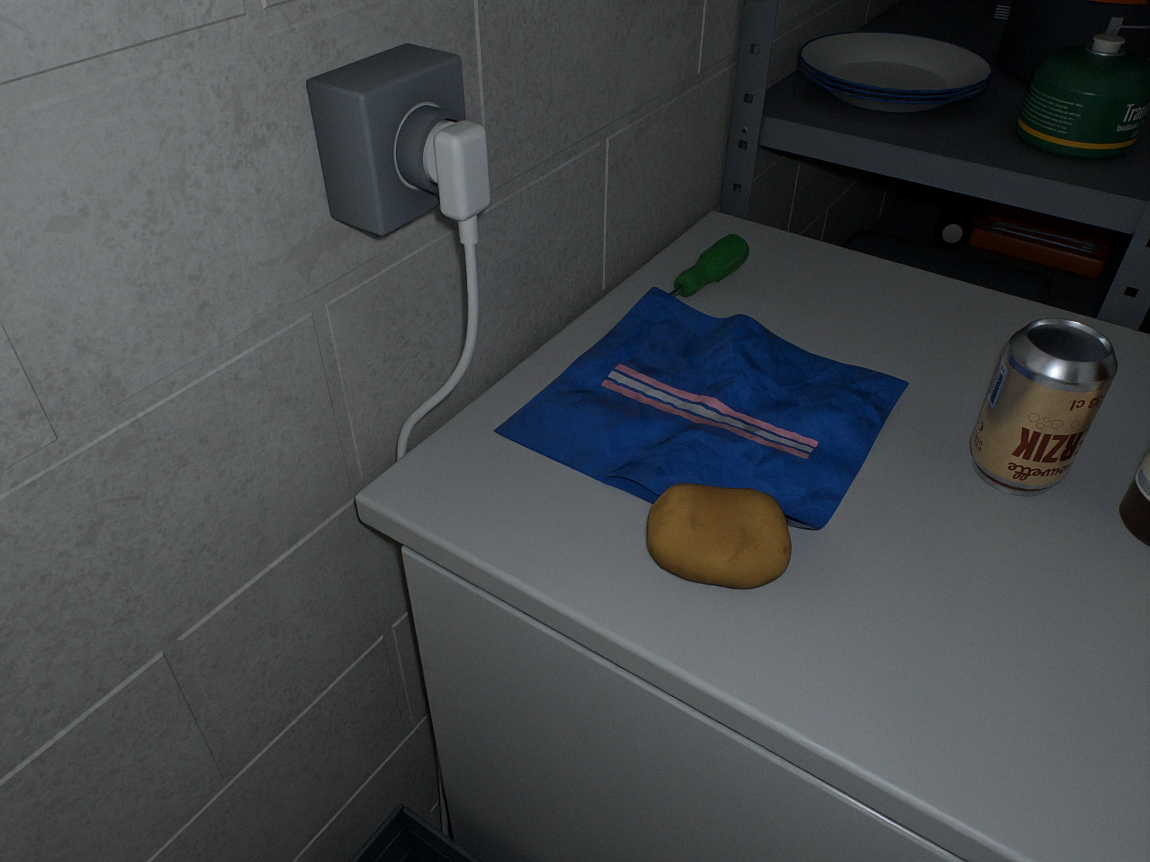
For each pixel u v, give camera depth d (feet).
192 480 1.734
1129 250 2.650
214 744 2.092
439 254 2.113
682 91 2.838
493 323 2.414
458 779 2.651
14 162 1.250
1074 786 1.505
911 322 2.615
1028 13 3.252
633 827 2.145
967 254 4.697
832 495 2.038
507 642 2.007
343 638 2.367
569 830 2.378
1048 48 3.220
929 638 1.741
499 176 2.195
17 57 1.205
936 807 1.478
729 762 1.744
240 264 1.642
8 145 1.235
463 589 1.992
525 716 2.159
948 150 2.854
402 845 2.793
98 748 1.785
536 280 2.516
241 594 1.969
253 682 2.119
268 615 2.074
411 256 2.032
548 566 1.886
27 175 1.271
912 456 2.156
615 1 2.334
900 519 1.992
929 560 1.897
